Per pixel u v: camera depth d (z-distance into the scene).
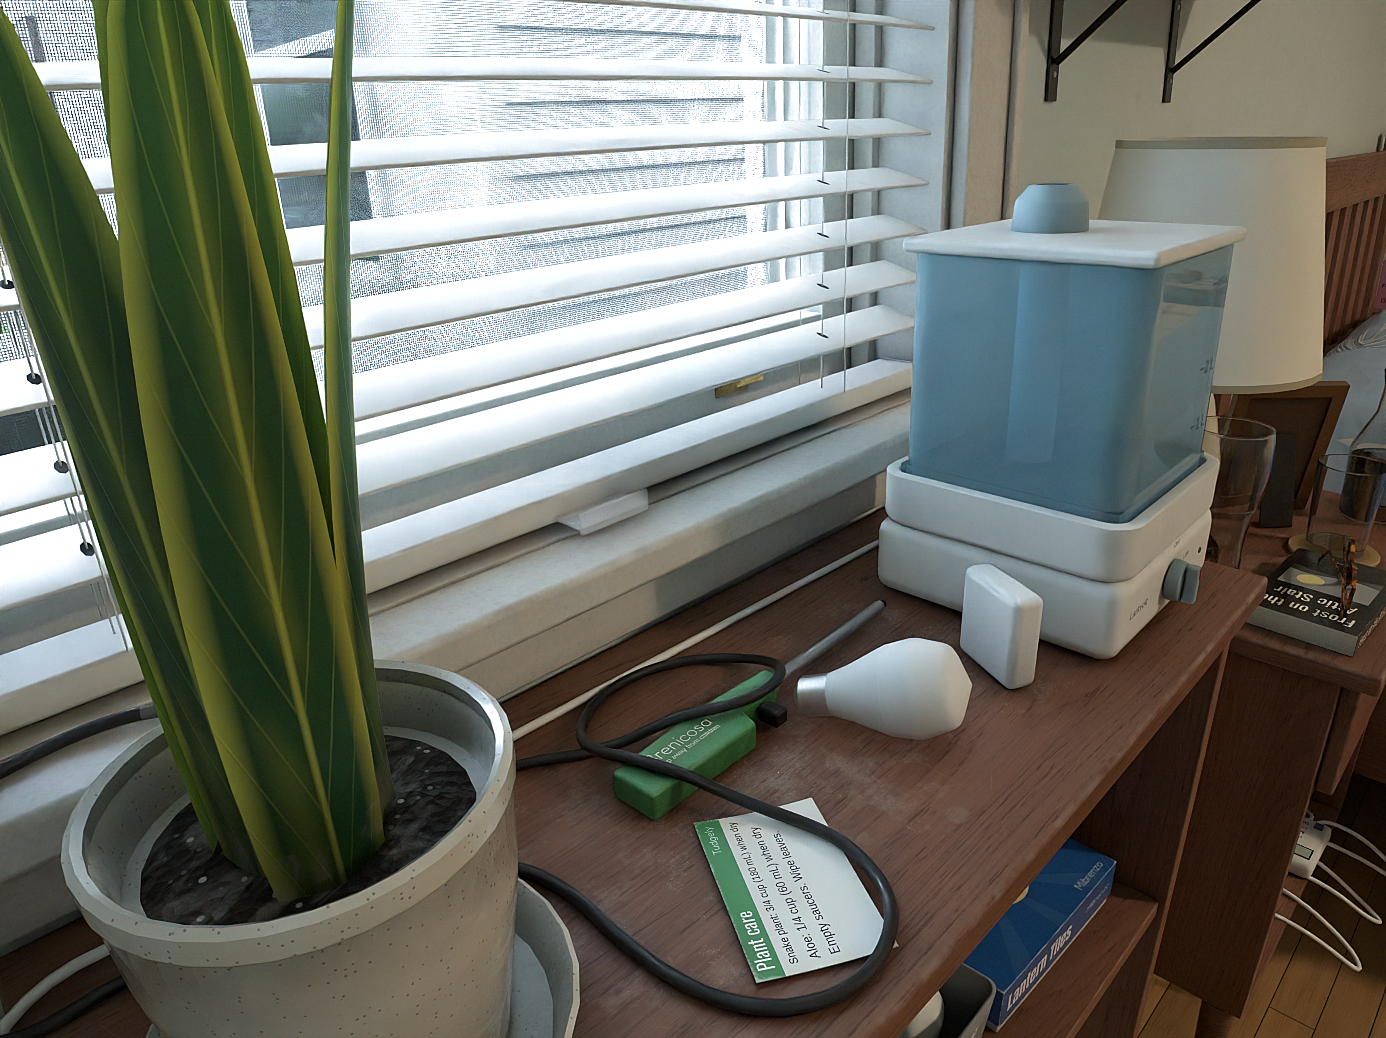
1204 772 0.969
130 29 0.177
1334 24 1.642
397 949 0.271
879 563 0.705
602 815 0.492
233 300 0.213
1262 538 1.085
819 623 0.673
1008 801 0.485
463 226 0.541
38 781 0.393
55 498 0.409
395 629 0.509
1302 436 1.099
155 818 0.330
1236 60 1.307
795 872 0.445
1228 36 1.262
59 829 0.381
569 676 0.623
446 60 0.530
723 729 0.527
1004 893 0.431
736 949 0.406
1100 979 0.766
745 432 0.739
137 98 0.184
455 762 0.355
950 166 0.838
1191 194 0.837
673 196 0.662
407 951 0.273
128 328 0.204
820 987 0.385
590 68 0.576
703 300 0.730
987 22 0.793
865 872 0.438
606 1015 0.377
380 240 0.502
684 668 0.625
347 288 0.269
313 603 0.261
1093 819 0.866
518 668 0.597
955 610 0.680
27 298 0.220
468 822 0.283
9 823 0.369
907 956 0.397
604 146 0.582
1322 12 1.570
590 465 0.670
